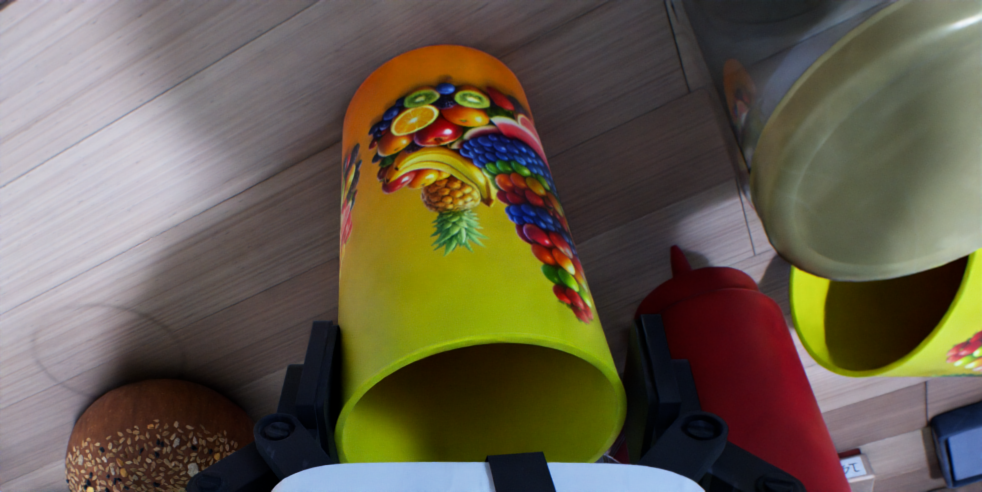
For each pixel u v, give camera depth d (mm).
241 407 447
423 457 294
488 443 297
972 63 191
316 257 367
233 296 383
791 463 288
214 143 320
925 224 227
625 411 251
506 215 249
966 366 328
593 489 196
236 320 395
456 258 238
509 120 279
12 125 310
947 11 184
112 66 294
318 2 280
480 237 242
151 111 308
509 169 262
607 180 344
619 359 433
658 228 365
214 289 379
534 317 228
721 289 326
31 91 299
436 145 265
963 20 183
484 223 245
